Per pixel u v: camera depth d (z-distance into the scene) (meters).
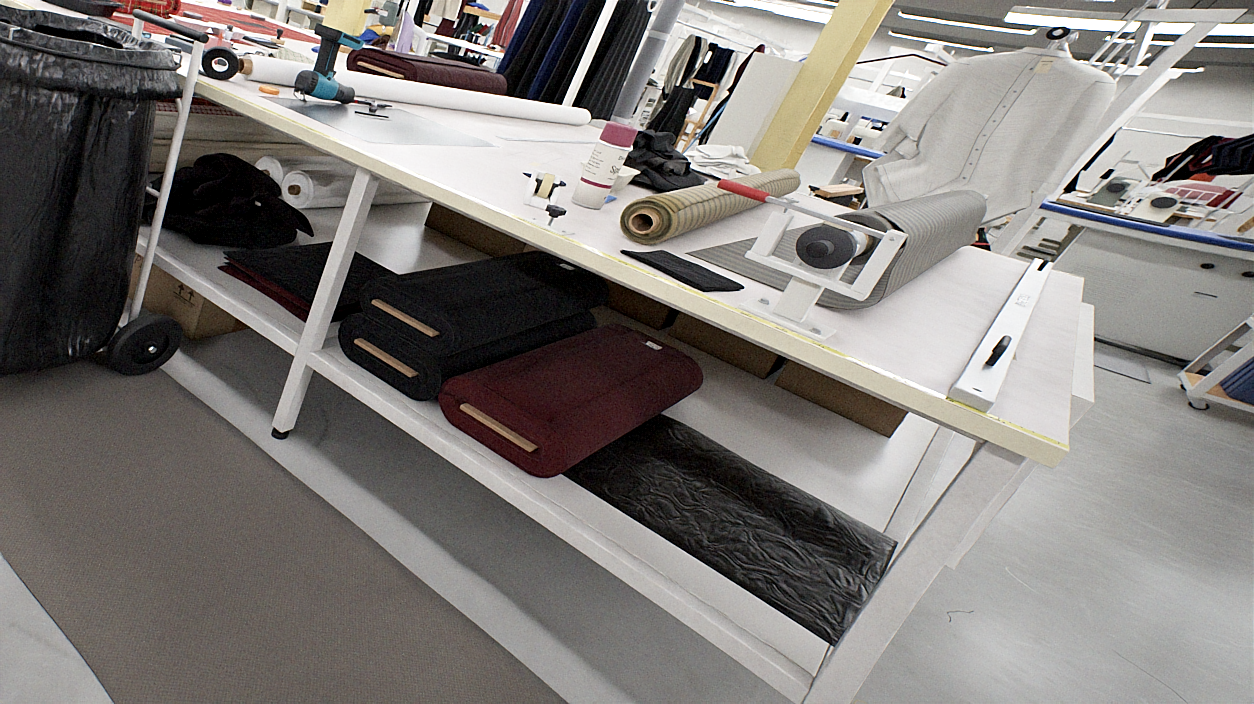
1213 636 2.398
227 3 4.384
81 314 1.906
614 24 5.712
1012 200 3.569
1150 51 14.434
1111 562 2.602
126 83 1.651
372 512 1.817
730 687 1.614
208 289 2.104
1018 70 3.505
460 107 2.622
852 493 1.927
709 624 1.356
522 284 2.016
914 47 16.121
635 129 1.577
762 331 1.154
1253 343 4.410
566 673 1.526
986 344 1.289
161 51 1.722
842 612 1.478
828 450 2.124
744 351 2.524
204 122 3.055
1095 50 14.737
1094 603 2.347
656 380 1.948
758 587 1.474
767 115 4.266
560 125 3.001
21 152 1.619
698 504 1.690
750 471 1.846
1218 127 14.151
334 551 1.660
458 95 2.585
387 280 1.802
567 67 5.969
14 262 1.687
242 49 2.709
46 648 1.309
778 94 4.221
